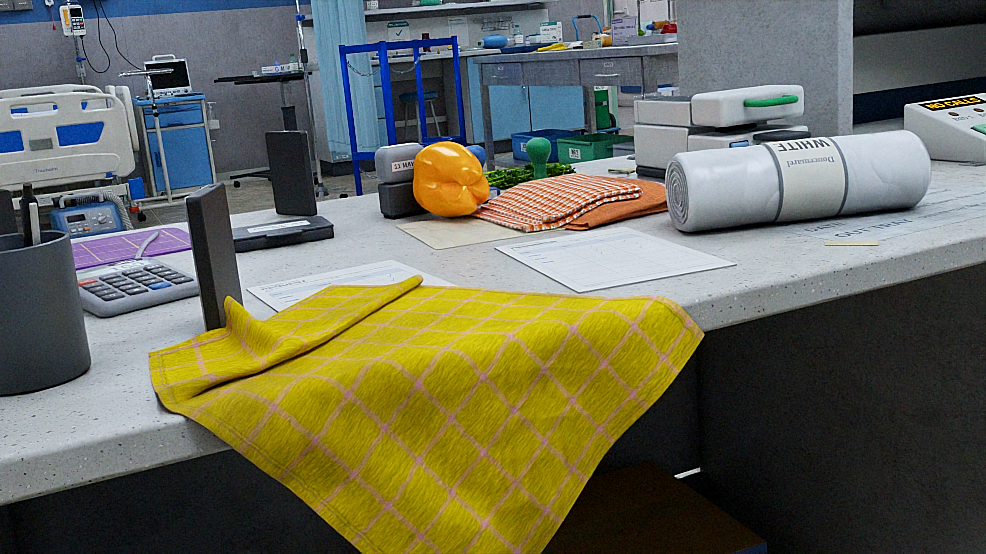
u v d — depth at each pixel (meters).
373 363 0.618
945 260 0.821
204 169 7.191
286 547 1.406
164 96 6.980
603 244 0.917
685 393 1.675
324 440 0.597
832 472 1.398
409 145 1.166
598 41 4.407
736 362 1.564
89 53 7.198
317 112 7.711
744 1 1.392
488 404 0.648
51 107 6.879
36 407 0.603
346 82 5.003
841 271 0.771
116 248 1.124
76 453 0.543
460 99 5.402
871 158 0.920
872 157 0.921
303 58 5.893
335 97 6.341
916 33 1.689
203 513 1.343
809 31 1.285
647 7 11.319
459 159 1.088
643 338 0.691
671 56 4.008
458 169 1.081
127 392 0.616
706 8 1.474
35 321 0.624
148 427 0.558
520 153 5.417
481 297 0.758
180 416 0.567
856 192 0.921
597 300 0.727
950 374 1.171
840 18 1.235
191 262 1.016
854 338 1.310
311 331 0.699
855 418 1.335
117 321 0.798
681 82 1.566
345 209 1.278
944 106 1.270
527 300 0.744
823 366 1.376
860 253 0.802
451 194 1.086
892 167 0.921
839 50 1.245
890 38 1.665
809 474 1.446
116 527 1.294
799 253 0.820
